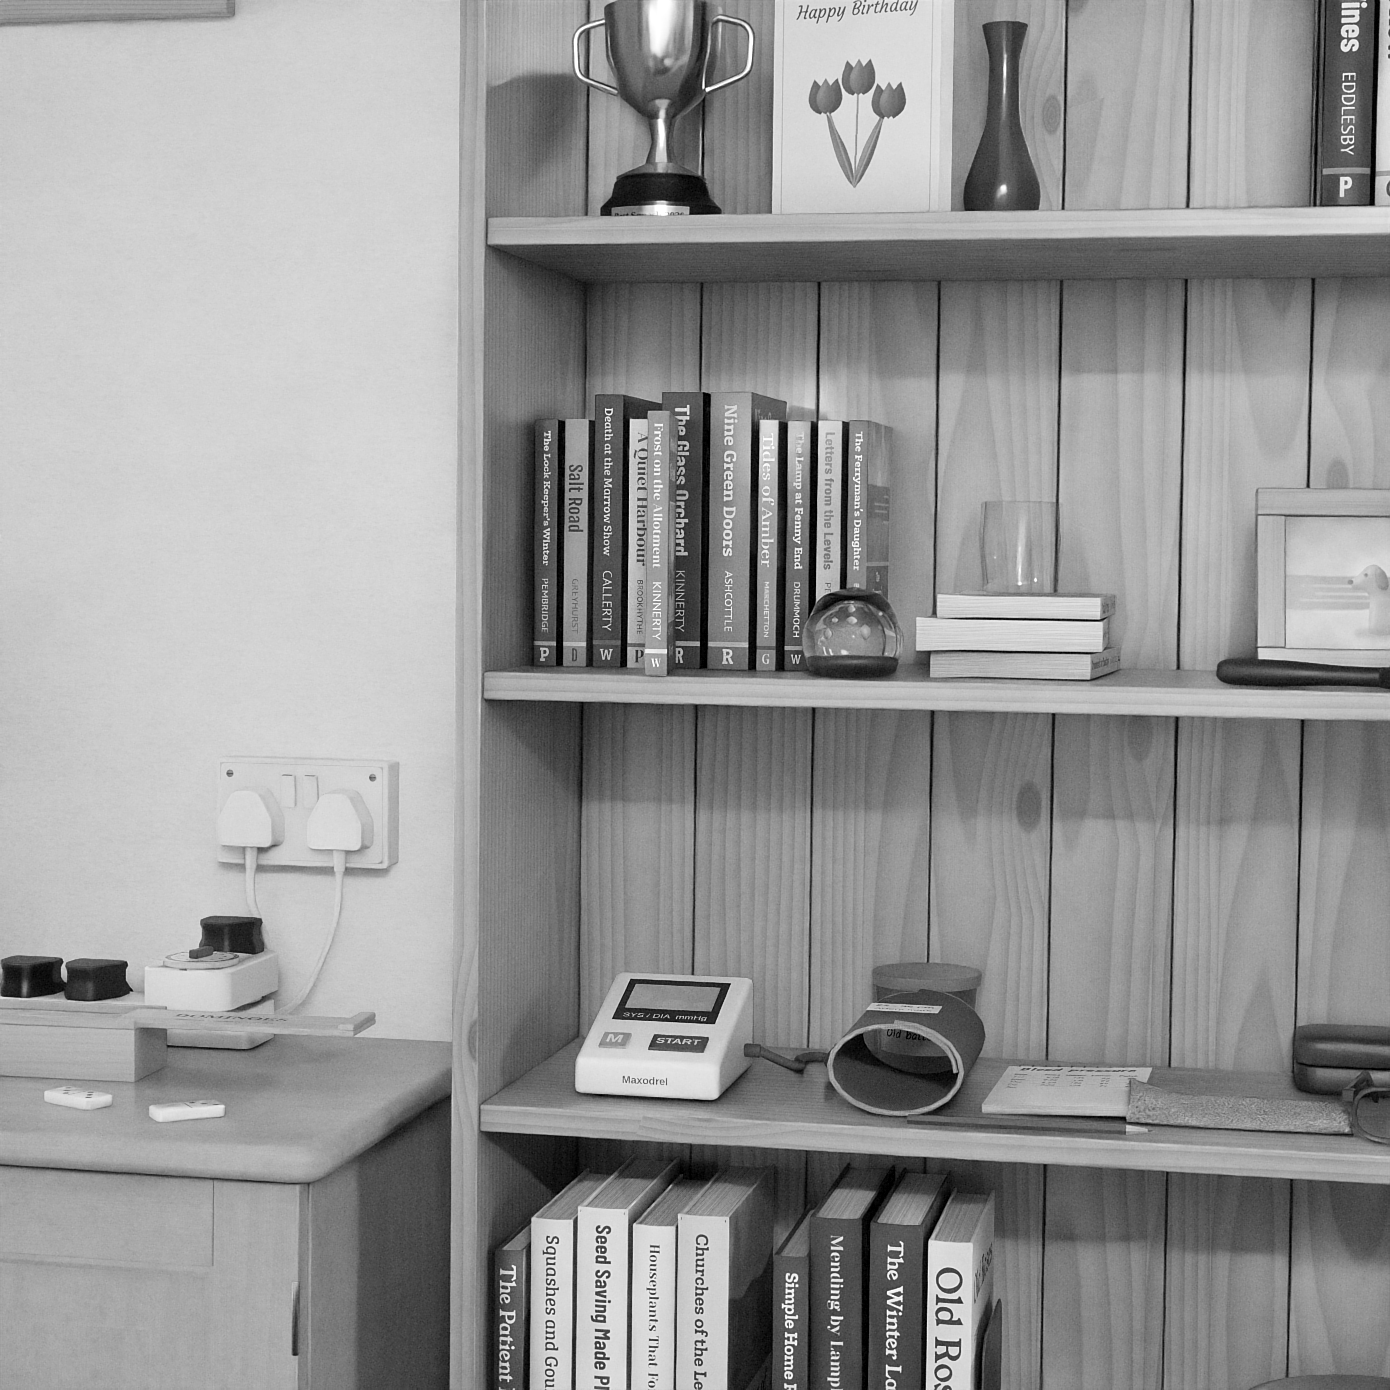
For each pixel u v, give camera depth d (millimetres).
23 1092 1953
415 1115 1981
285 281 2201
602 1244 1895
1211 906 2041
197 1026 1988
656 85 1937
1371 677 1773
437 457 2182
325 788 2179
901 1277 1849
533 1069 2009
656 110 1953
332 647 2208
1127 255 1866
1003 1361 2090
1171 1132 1819
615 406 1945
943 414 2065
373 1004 2216
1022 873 2069
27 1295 1849
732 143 2088
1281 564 1912
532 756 1997
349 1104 1925
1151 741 2044
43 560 2257
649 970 2133
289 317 2202
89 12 2204
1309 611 1909
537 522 1961
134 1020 1992
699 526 1939
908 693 1806
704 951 2123
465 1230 1884
